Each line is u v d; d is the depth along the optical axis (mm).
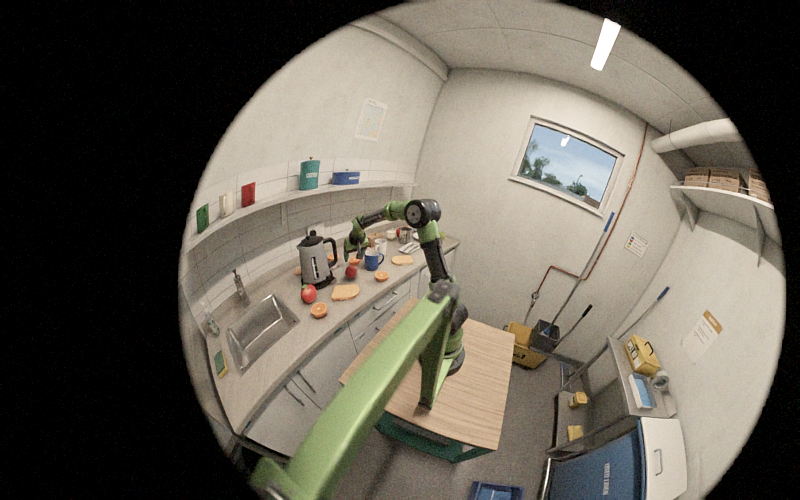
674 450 285
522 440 1118
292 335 425
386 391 113
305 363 436
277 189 397
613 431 933
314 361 484
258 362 269
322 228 779
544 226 1357
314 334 478
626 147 819
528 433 1178
